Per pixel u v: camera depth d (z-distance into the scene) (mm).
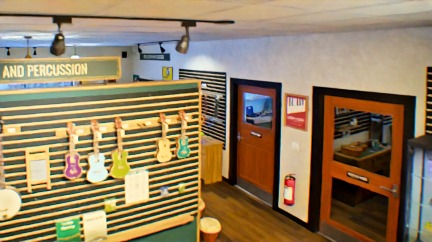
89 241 2670
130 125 2858
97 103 2742
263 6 1392
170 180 3088
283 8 1456
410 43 2753
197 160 3227
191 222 3240
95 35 3594
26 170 2484
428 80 2616
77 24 2169
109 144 2797
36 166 2491
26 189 2485
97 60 2809
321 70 3678
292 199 3970
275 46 4376
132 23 2208
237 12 1640
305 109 3897
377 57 3045
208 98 5988
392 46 2905
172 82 3065
